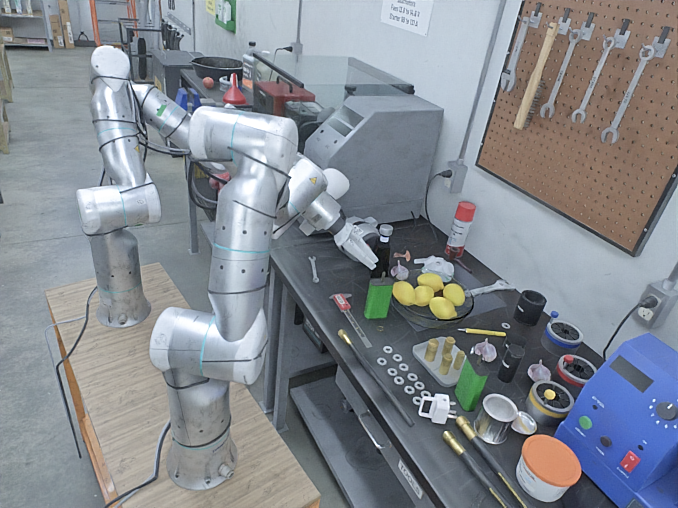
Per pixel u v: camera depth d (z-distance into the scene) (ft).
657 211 3.866
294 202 3.994
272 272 5.932
